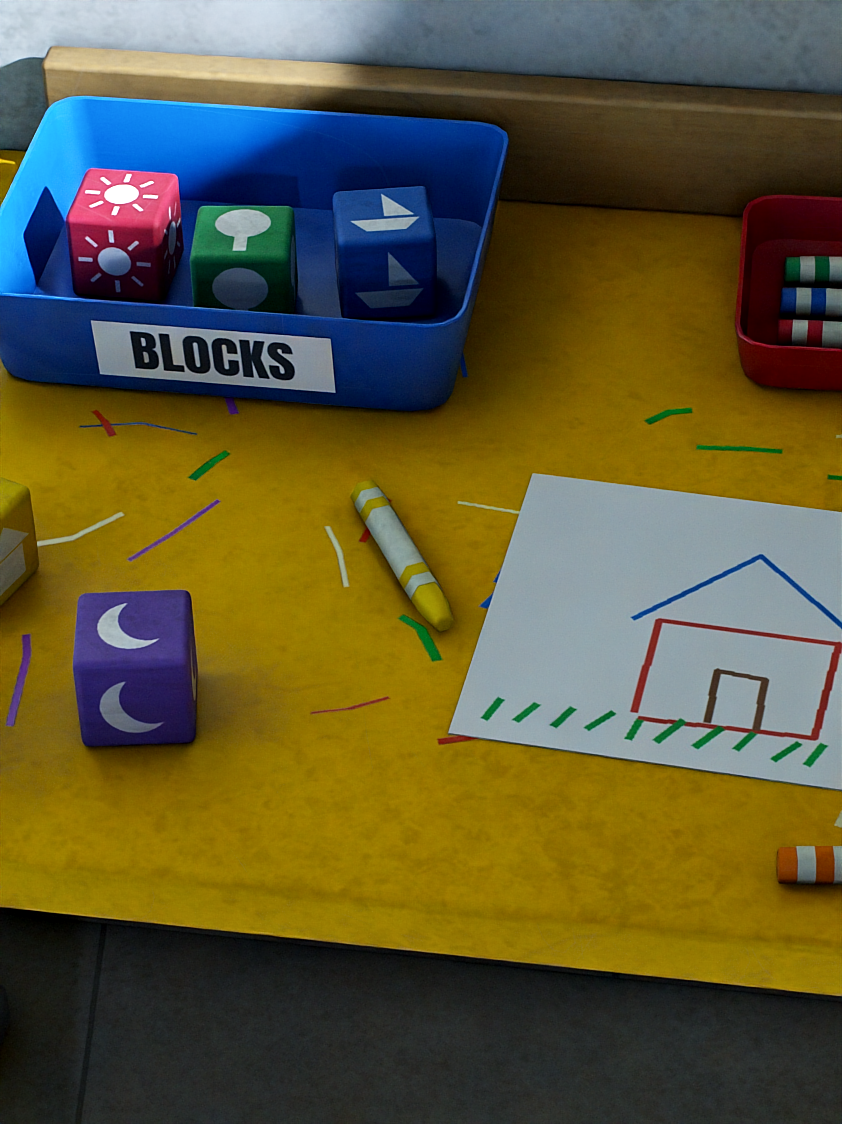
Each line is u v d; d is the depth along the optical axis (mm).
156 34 1310
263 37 1302
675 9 1260
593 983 1631
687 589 1109
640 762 1041
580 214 1302
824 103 1262
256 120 1284
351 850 1013
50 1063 1599
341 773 1041
